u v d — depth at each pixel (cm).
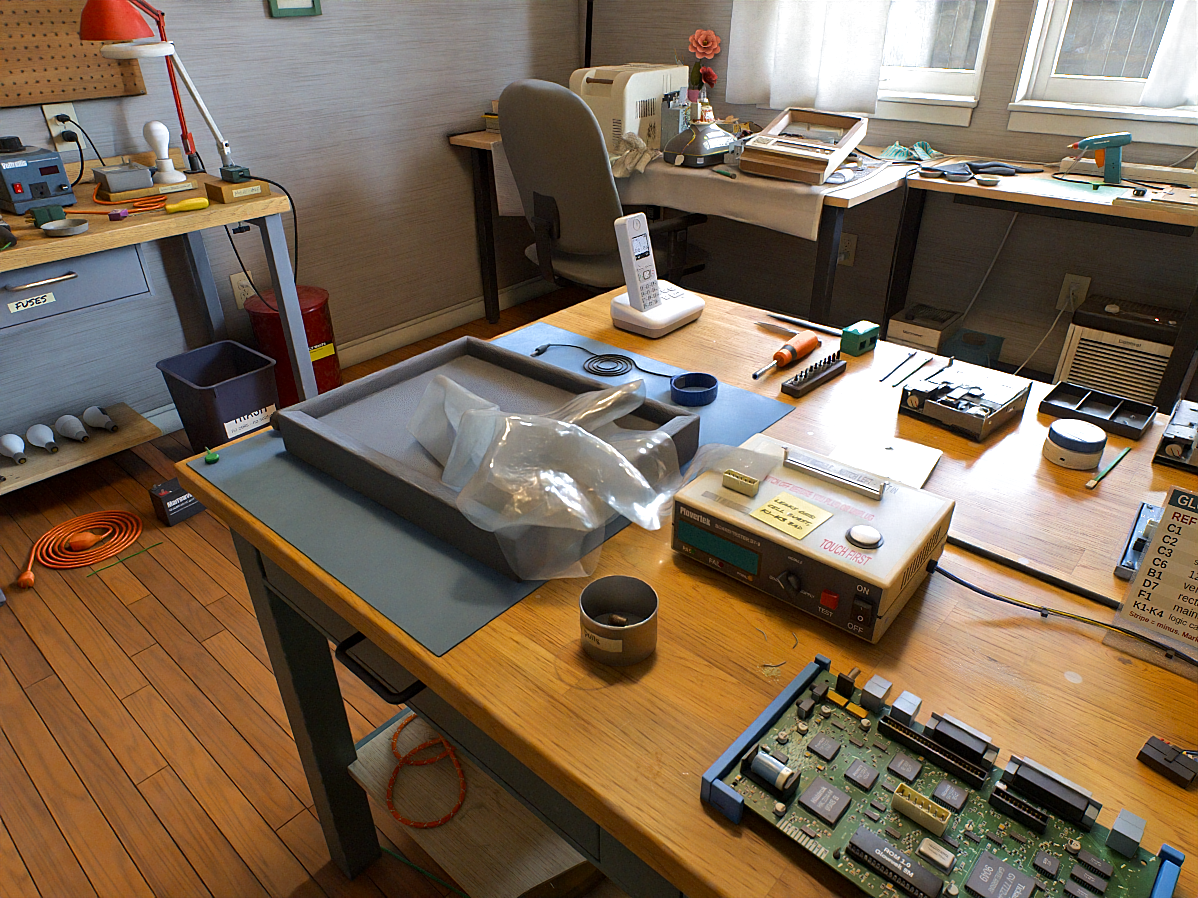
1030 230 244.0
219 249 248.0
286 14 237.8
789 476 73.2
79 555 198.3
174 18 218.3
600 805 52.3
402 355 304.9
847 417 96.7
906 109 253.3
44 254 163.0
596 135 221.2
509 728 57.2
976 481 84.0
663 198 239.9
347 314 290.1
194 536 205.7
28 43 194.6
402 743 119.2
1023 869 45.9
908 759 52.0
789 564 65.1
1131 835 45.9
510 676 61.3
